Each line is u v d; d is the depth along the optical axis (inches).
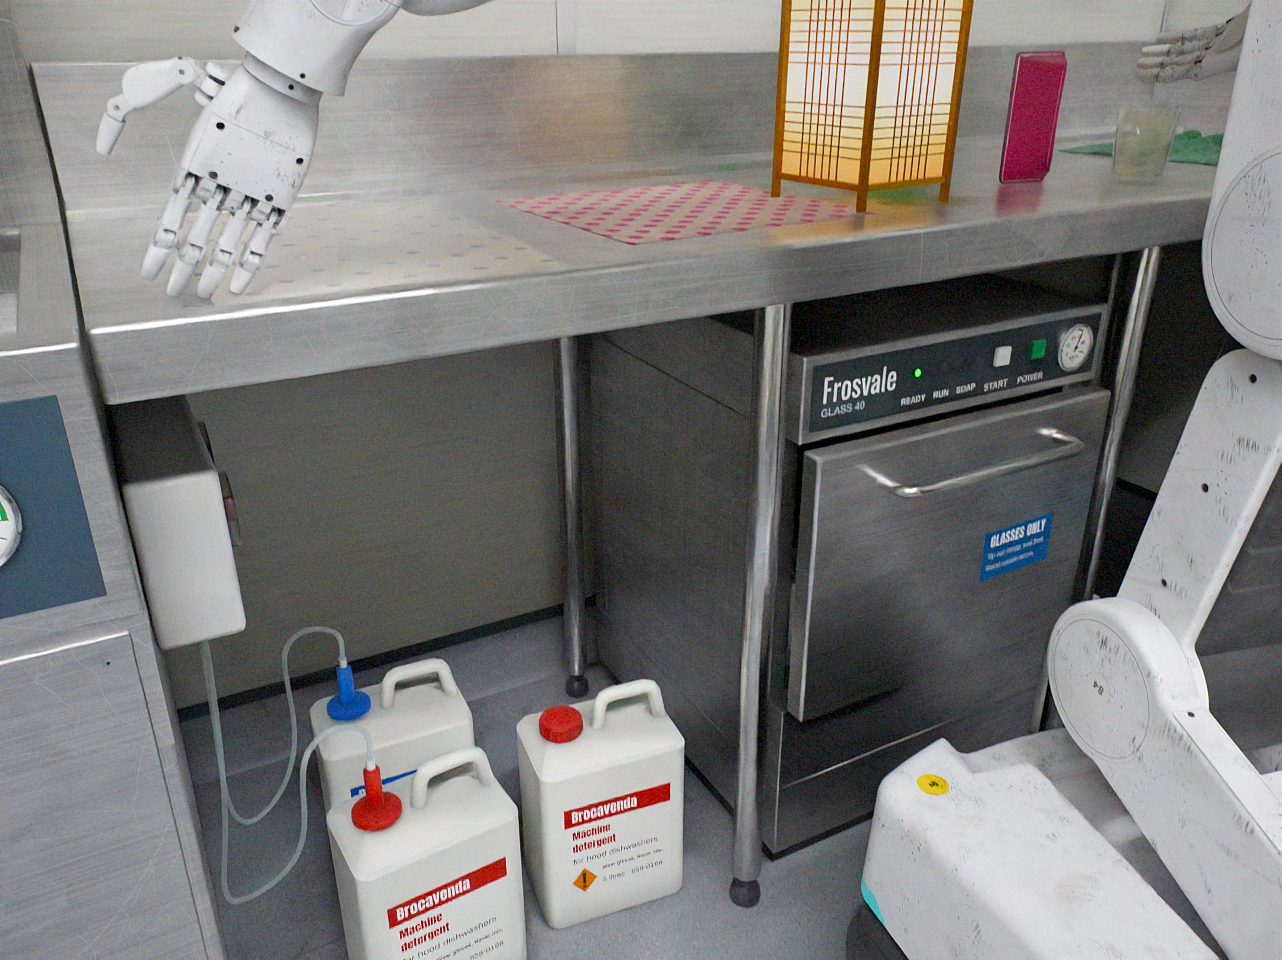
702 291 35.77
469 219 44.77
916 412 46.56
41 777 29.52
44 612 27.76
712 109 60.93
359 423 58.30
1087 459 51.89
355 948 46.19
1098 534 55.61
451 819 44.56
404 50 52.35
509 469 64.09
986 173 57.29
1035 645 57.90
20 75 42.17
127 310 30.54
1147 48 45.20
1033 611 54.42
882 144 44.85
